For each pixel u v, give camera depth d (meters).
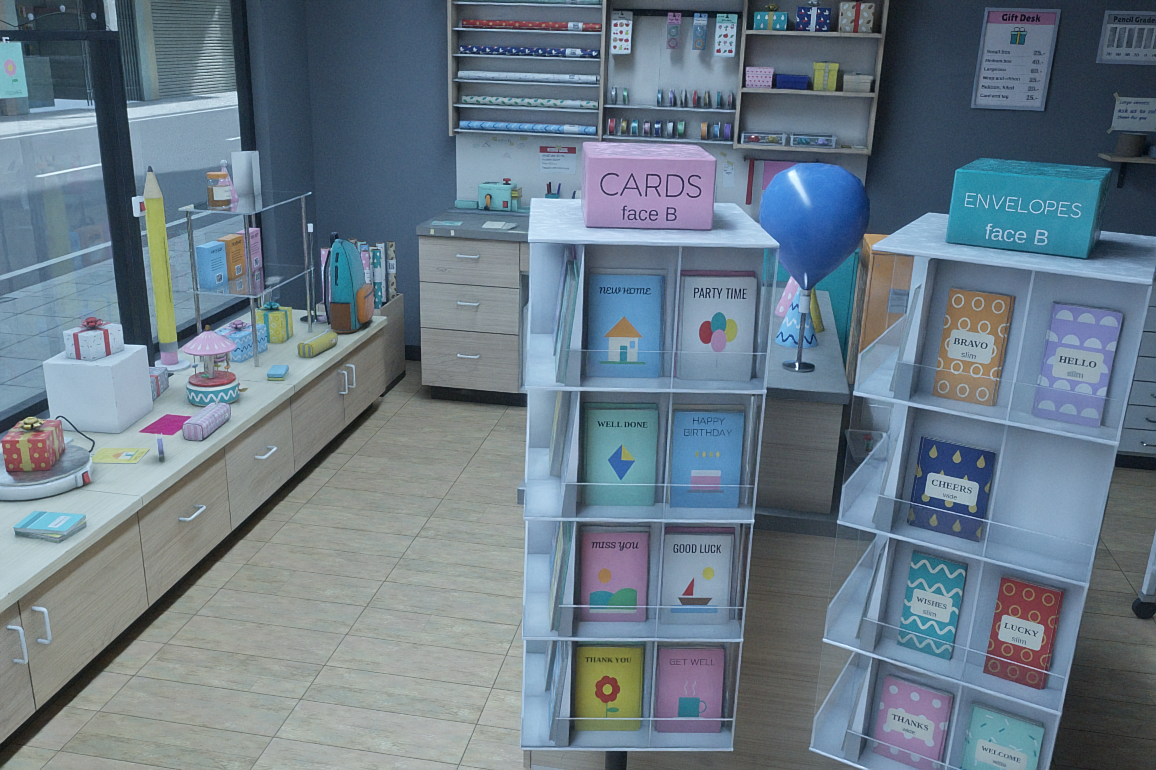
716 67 5.033
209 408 3.548
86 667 2.986
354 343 4.572
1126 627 3.384
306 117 5.456
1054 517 1.589
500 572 3.608
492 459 4.547
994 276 1.553
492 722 2.831
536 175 5.359
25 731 2.740
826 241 2.037
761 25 4.804
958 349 1.586
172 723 2.788
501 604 3.409
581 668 1.845
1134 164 4.865
